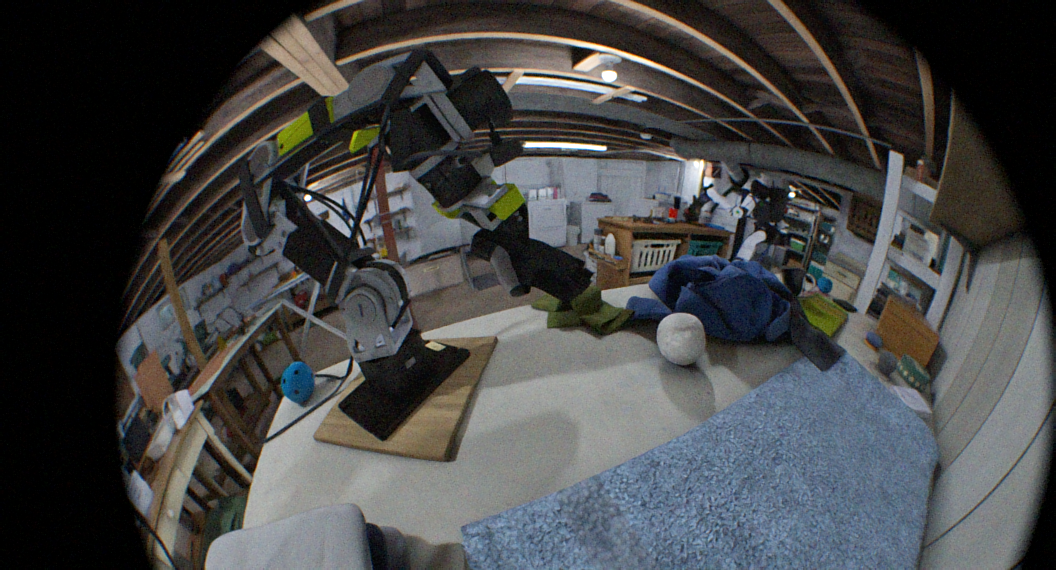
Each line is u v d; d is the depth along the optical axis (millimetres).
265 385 1574
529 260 288
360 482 214
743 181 2964
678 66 664
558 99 1211
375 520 186
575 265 324
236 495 541
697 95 1092
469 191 214
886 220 469
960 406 157
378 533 143
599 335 437
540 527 183
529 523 185
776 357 406
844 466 208
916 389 338
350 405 275
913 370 339
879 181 728
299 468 207
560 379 350
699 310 434
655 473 220
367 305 215
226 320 1598
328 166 1202
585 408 311
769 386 310
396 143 134
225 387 936
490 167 224
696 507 194
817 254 3991
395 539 160
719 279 415
